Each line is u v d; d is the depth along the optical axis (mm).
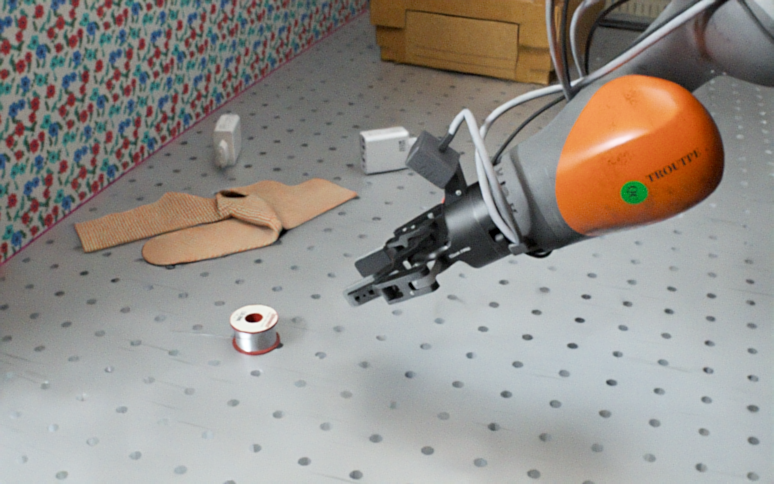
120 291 1016
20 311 979
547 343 915
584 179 702
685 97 671
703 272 1036
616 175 687
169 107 1400
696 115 665
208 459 765
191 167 1330
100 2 1172
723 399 821
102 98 1223
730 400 819
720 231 1128
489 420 809
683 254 1075
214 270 1057
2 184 1050
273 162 1339
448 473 748
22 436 787
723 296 987
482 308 976
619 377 859
